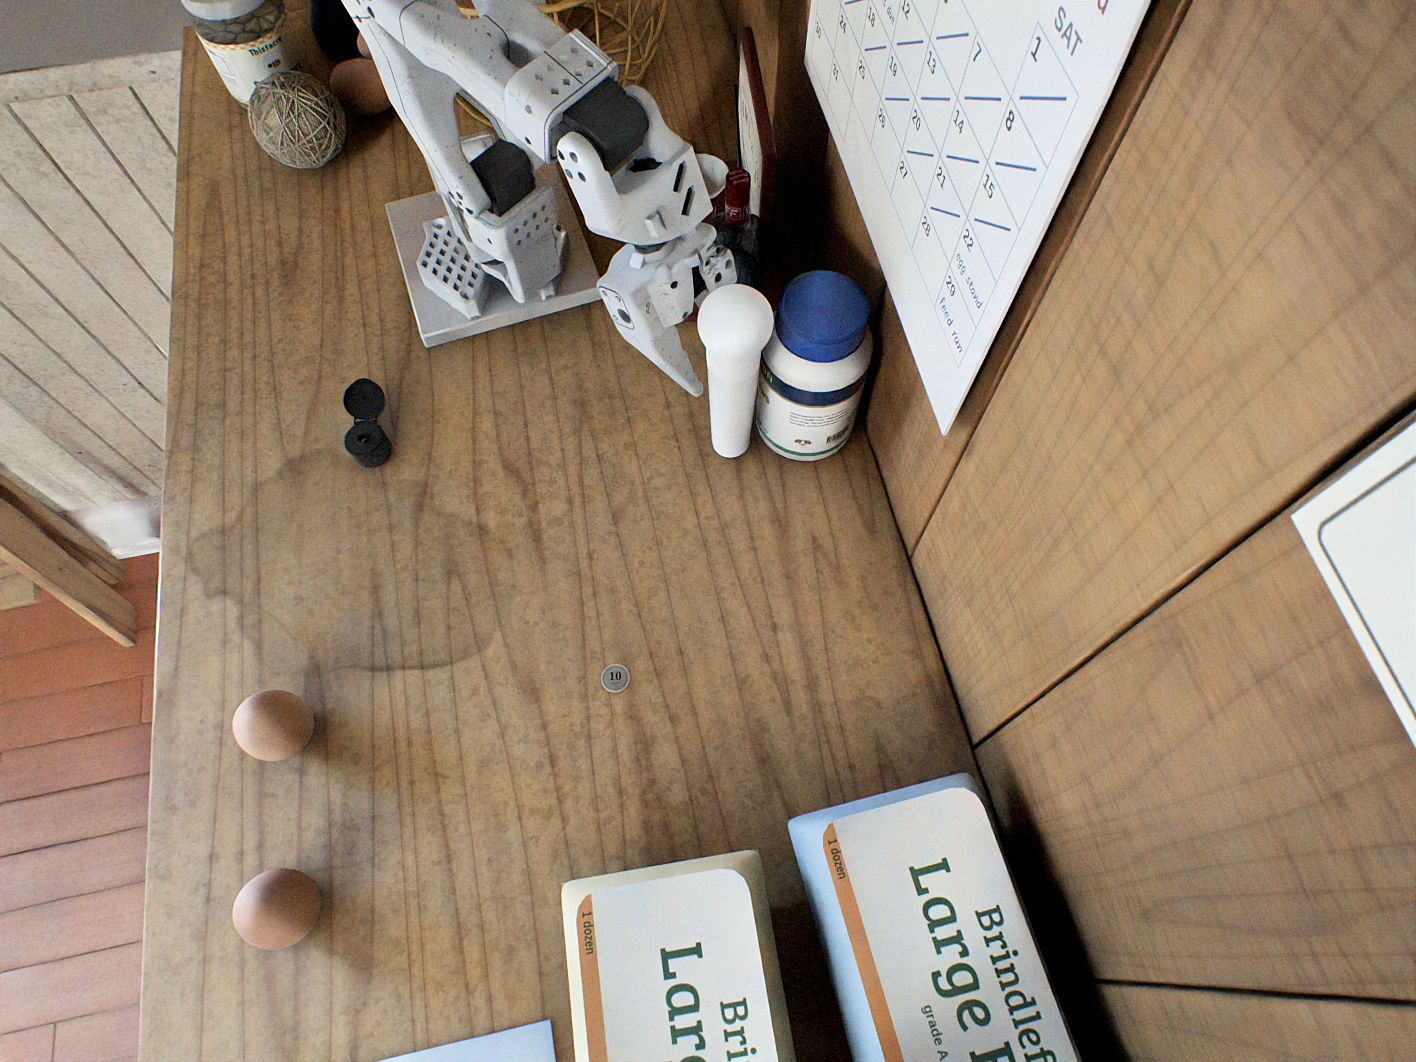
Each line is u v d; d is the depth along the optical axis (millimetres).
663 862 503
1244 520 260
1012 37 318
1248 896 293
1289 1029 286
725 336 482
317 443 616
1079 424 340
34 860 1354
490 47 429
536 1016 471
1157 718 327
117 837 1368
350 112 730
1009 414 398
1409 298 194
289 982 477
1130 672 339
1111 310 305
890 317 528
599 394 633
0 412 1212
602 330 657
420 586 572
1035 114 312
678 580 574
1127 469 314
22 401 1203
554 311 661
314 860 503
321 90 685
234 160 727
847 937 423
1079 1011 451
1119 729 356
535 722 536
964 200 379
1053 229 332
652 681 546
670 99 757
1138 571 320
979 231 371
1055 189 309
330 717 537
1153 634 319
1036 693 428
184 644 556
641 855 504
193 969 480
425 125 493
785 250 689
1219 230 247
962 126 368
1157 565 308
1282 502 245
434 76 487
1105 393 319
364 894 496
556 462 610
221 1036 467
